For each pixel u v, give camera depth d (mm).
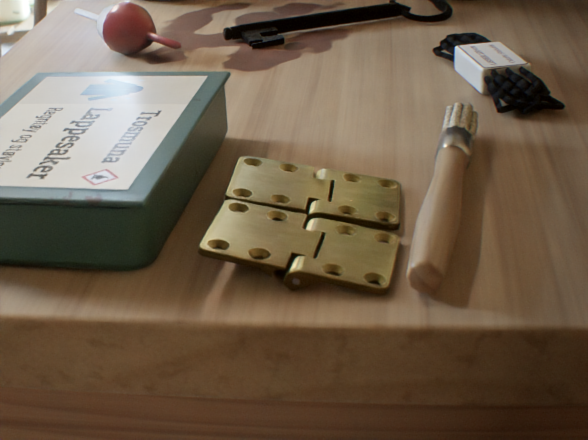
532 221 349
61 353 333
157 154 367
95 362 331
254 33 574
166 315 322
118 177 351
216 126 425
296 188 374
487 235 344
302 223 350
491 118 439
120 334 324
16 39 3825
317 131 447
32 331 331
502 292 310
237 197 364
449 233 326
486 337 294
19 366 339
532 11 584
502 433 344
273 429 365
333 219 358
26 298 341
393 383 309
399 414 350
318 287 327
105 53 588
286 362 314
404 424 351
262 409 362
